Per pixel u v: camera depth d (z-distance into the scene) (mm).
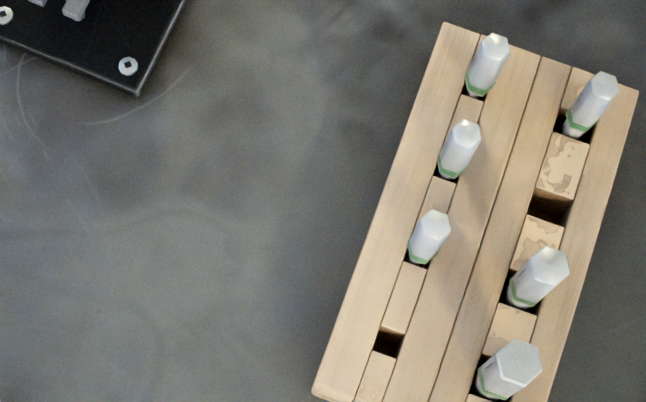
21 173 489
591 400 469
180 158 492
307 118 498
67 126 495
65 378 467
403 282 447
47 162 491
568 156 463
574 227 455
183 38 507
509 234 453
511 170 461
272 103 500
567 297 447
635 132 500
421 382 437
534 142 464
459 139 419
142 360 469
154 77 502
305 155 494
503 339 442
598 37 512
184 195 488
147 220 485
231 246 483
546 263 407
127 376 467
